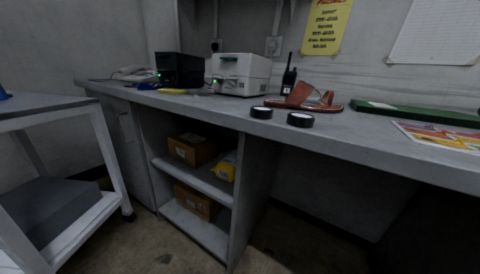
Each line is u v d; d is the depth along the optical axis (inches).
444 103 20.70
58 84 34.61
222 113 12.99
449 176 7.16
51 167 37.33
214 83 23.52
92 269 26.16
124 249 29.38
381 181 26.57
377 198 27.73
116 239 30.95
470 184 6.89
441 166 7.19
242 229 24.69
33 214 21.36
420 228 21.73
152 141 27.78
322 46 25.45
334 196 31.70
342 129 11.04
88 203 26.86
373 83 23.72
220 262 28.58
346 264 29.89
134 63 46.35
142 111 24.74
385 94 23.42
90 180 45.00
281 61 29.46
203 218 31.51
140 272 26.28
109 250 29.03
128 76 32.03
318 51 25.93
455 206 18.02
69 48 34.53
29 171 34.51
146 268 26.87
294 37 27.11
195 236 28.51
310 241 33.61
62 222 23.03
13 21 27.92
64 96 22.91
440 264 17.61
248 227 28.28
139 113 24.42
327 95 18.48
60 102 19.48
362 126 12.27
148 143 27.21
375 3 21.00
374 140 9.34
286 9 26.40
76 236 22.95
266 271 27.81
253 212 28.38
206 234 29.02
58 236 22.63
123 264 27.15
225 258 25.49
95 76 39.60
